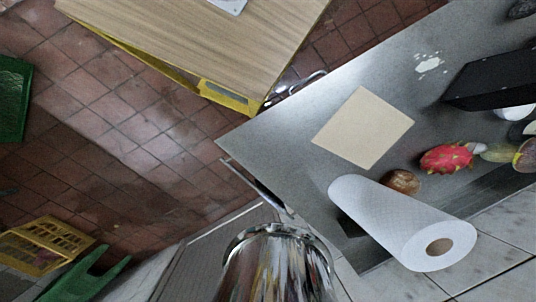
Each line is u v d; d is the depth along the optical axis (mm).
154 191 1204
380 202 303
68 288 996
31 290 1064
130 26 282
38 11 841
